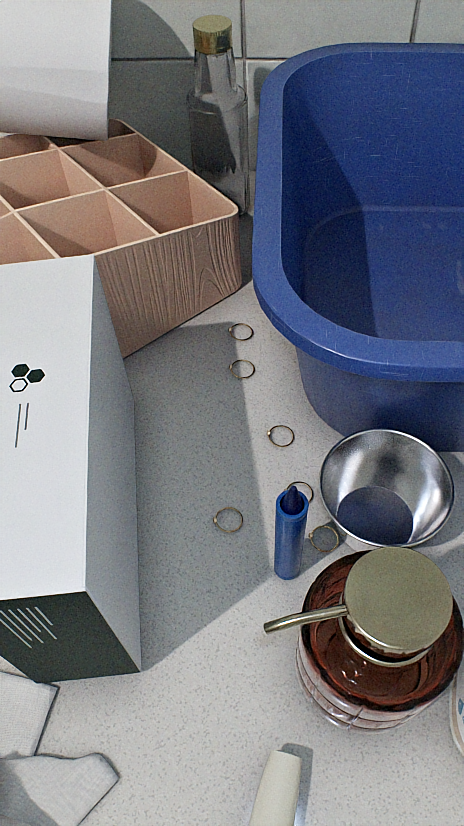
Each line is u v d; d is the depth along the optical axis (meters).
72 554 0.282
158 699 0.390
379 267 0.589
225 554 0.442
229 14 0.559
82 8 0.468
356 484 0.462
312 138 0.567
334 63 0.535
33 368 0.344
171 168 0.576
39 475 0.306
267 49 0.582
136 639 0.392
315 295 0.572
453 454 0.480
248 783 0.362
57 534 0.288
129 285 0.490
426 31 0.555
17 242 0.493
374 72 0.542
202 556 0.442
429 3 0.535
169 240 0.487
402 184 0.617
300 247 0.574
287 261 0.429
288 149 0.509
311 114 0.553
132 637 0.378
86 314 0.365
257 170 0.440
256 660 0.401
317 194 0.606
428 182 0.613
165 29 0.574
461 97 0.553
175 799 0.358
